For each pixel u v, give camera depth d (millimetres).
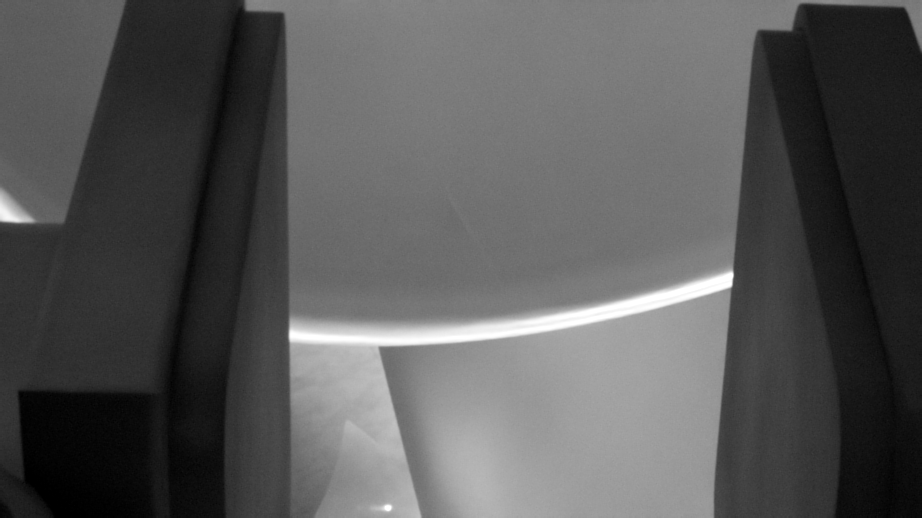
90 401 94
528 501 315
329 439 529
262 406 117
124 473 95
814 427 106
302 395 509
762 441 123
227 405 98
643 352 307
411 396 343
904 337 101
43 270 117
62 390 94
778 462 117
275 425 127
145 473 96
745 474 129
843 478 99
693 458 299
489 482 322
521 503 316
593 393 310
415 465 347
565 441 311
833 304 105
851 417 99
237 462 103
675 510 299
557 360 315
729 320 138
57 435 94
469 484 327
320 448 531
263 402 118
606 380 309
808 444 108
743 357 131
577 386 312
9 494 92
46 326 97
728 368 138
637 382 306
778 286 118
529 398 317
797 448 111
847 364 101
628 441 305
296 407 512
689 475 299
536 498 314
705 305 305
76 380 94
